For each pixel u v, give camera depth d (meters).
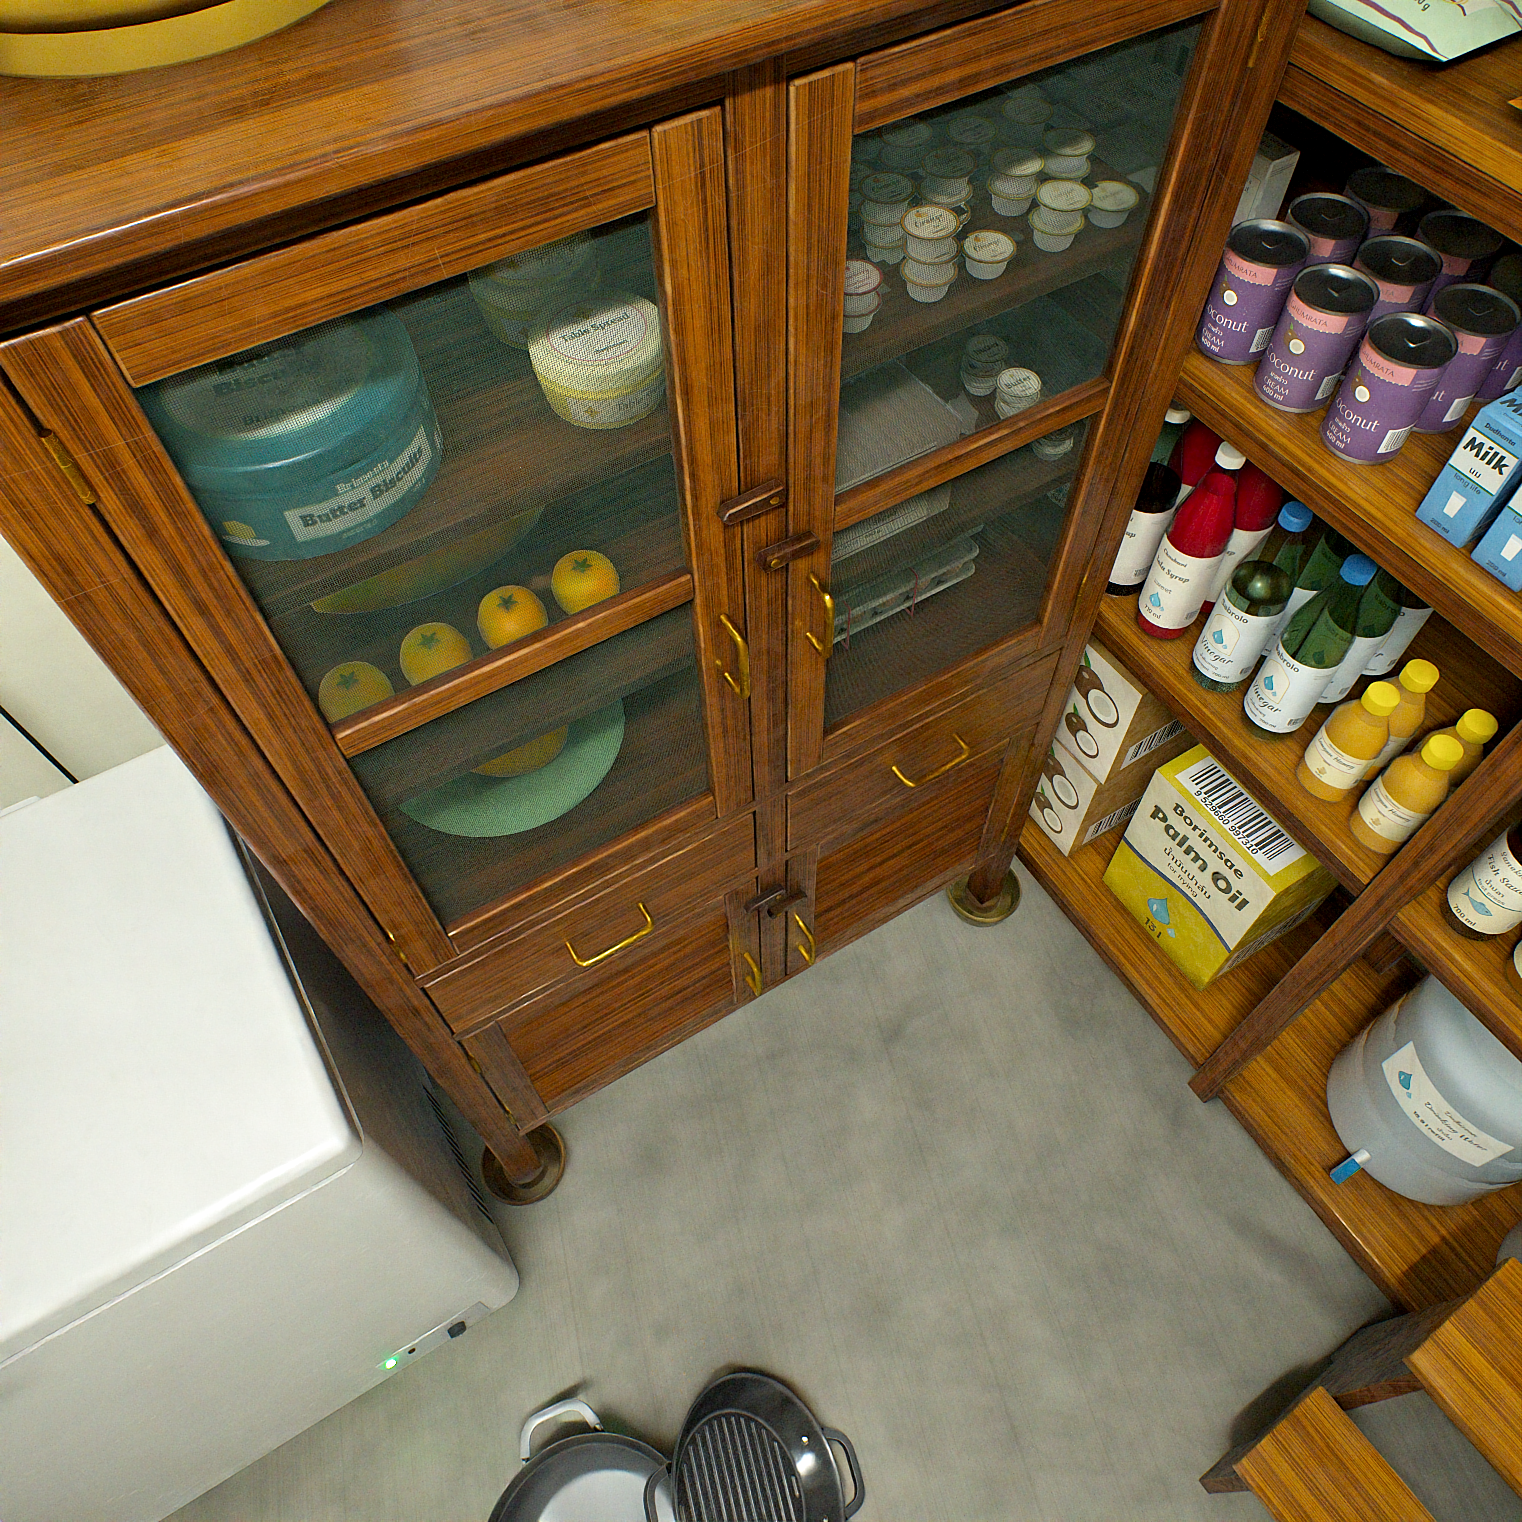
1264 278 1.064
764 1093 1.840
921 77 0.692
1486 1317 1.249
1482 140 0.819
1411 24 0.847
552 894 1.167
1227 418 1.142
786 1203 1.747
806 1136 1.802
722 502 0.872
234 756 0.794
